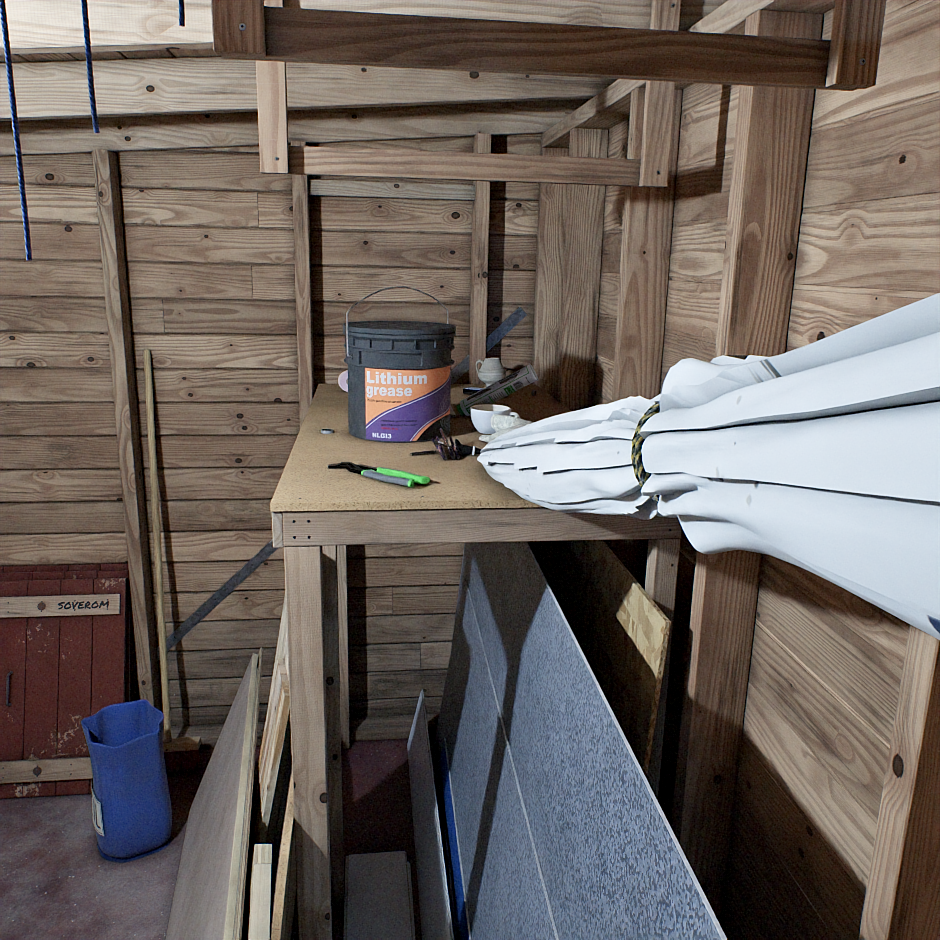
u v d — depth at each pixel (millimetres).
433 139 2799
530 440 1150
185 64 2024
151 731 2662
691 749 1562
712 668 1524
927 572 298
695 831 1610
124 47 1439
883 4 903
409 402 1939
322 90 2077
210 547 3051
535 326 2963
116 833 2508
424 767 2755
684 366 577
